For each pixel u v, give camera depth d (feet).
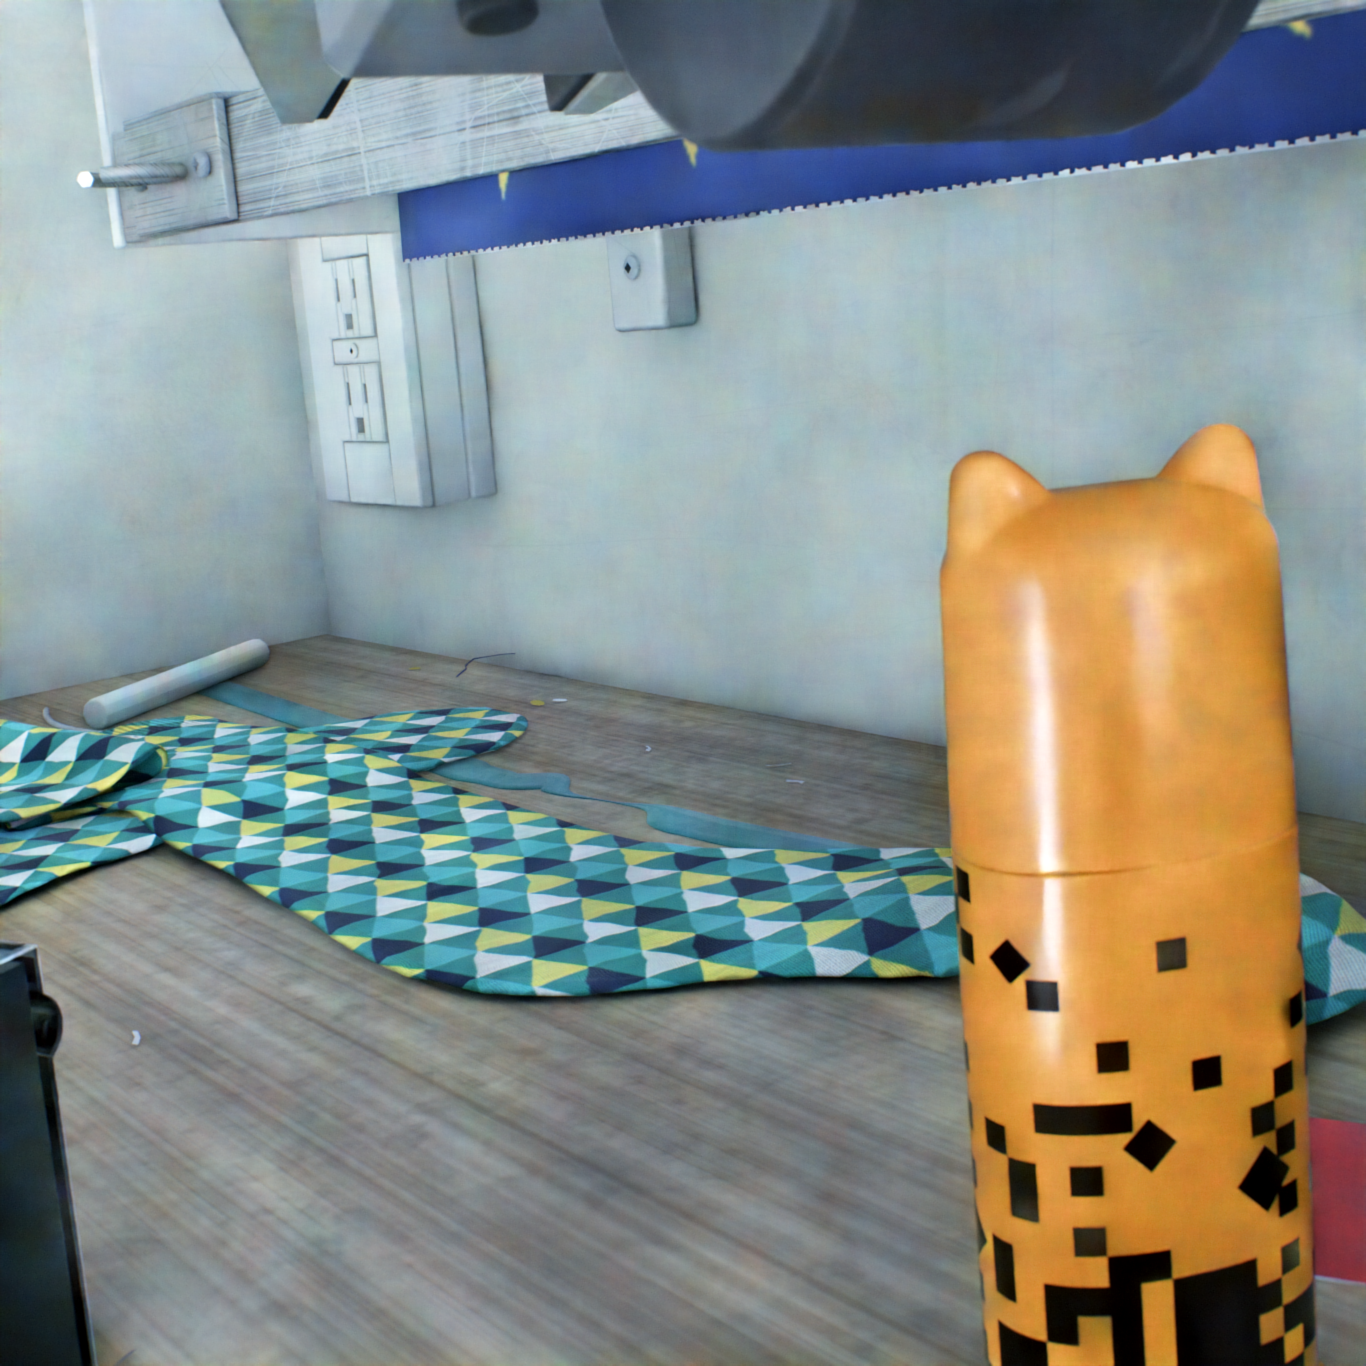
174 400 2.528
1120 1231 0.618
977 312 1.645
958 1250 0.824
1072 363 1.572
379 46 0.475
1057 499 0.608
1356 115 0.817
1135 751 0.597
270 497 2.625
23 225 2.386
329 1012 1.175
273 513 2.629
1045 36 0.378
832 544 1.839
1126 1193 0.616
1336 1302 0.758
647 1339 0.775
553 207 1.291
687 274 1.920
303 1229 0.896
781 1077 1.020
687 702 1.971
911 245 1.694
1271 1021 0.625
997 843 0.609
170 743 1.941
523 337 2.200
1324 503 1.407
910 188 1.028
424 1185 0.930
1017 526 0.600
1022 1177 0.625
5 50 2.359
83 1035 1.173
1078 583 0.589
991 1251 0.644
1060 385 1.586
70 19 2.408
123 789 1.713
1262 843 0.616
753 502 1.923
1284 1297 0.639
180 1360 0.791
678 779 1.662
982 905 0.618
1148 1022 0.609
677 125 0.422
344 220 1.710
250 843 1.536
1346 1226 0.812
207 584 2.573
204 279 2.544
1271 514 1.445
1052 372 1.591
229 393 2.577
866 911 1.206
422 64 0.493
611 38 0.449
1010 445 1.640
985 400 1.654
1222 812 0.607
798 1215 0.867
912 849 1.374
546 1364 0.764
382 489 2.290
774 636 1.930
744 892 1.307
